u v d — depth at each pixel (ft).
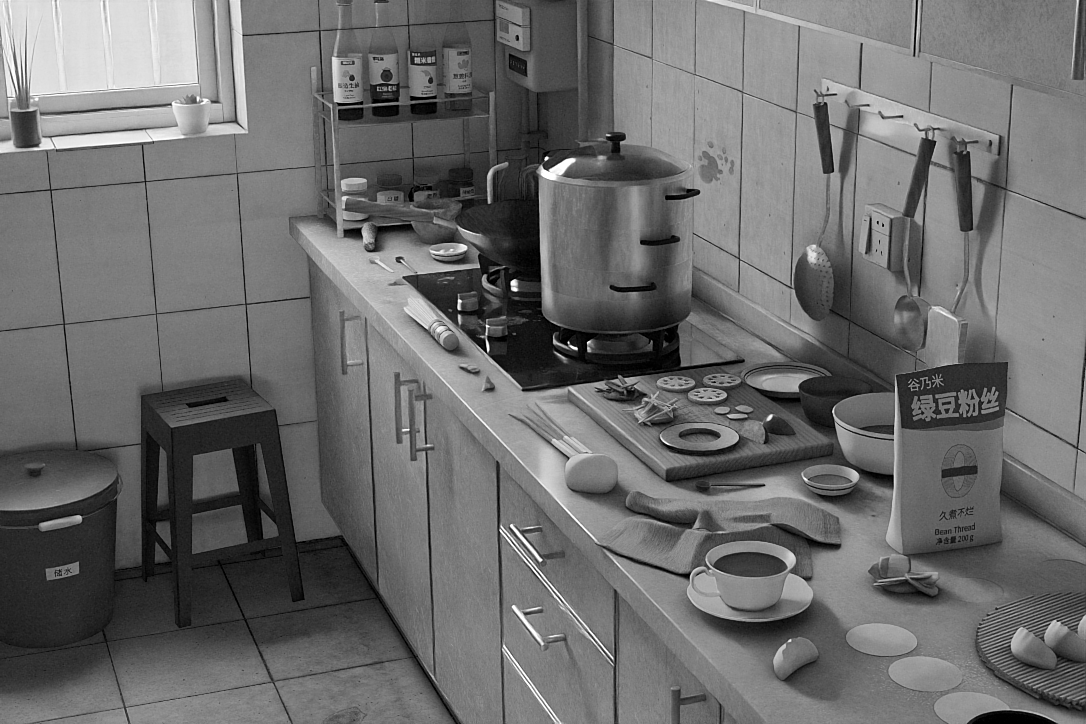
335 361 12.833
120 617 12.806
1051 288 7.642
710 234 10.907
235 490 13.685
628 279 9.604
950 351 8.217
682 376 9.392
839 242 9.379
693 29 10.781
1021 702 6.282
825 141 9.210
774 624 6.882
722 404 9.034
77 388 13.021
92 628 12.498
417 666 12.071
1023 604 6.929
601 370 9.712
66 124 12.880
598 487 8.113
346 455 12.863
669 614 6.974
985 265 8.102
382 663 12.116
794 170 9.766
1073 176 7.400
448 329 10.147
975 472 7.427
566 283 9.722
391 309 10.922
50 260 12.675
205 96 13.278
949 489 7.409
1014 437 8.046
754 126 10.159
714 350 10.020
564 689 8.712
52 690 11.792
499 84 13.444
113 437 13.226
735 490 8.153
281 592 13.176
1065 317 7.572
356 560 13.698
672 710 6.989
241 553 12.743
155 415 12.621
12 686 11.846
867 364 9.251
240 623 12.702
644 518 7.807
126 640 12.466
